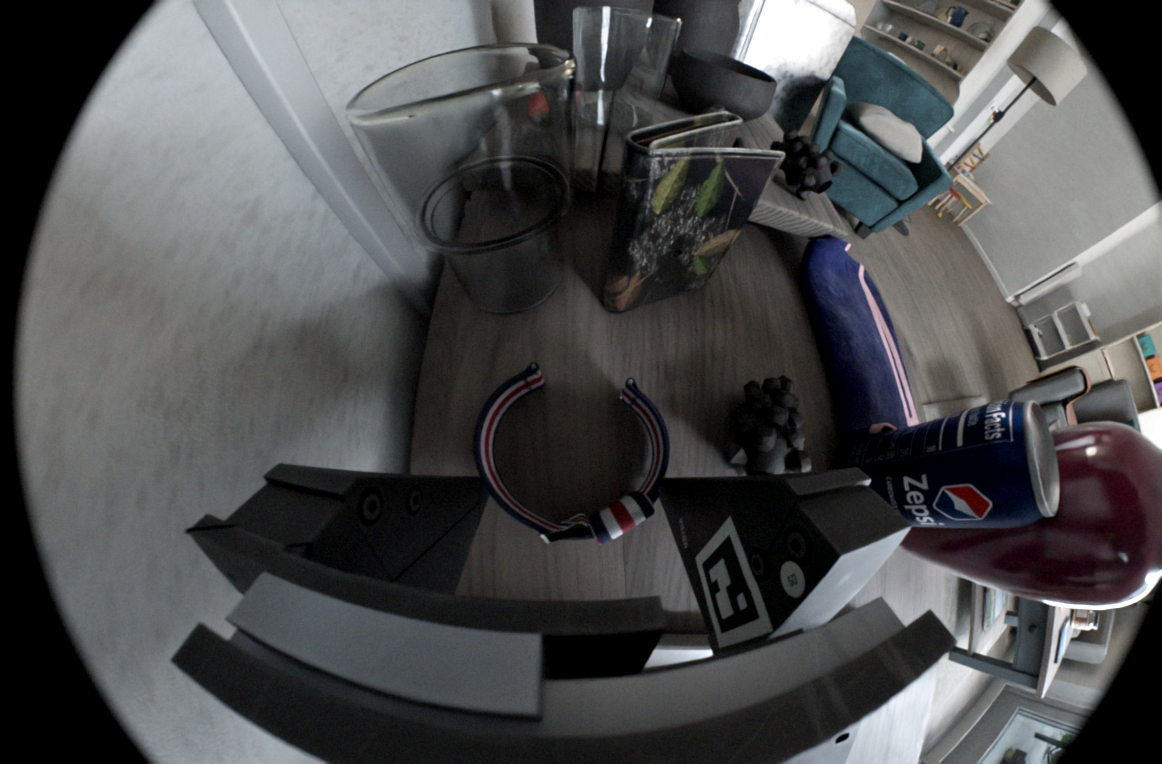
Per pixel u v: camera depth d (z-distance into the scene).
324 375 0.107
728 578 0.065
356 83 0.081
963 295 1.224
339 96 0.075
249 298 0.062
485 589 0.122
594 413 0.157
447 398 0.153
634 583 0.130
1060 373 0.466
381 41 0.082
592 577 0.129
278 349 0.079
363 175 0.100
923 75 0.784
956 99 0.623
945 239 1.504
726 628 0.061
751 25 0.595
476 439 0.120
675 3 0.173
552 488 0.143
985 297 1.333
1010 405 0.054
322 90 0.064
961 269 1.373
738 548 0.063
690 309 0.185
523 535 0.134
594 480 0.146
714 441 0.157
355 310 0.129
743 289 0.196
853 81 0.796
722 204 0.113
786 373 0.176
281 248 0.073
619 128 0.189
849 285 0.196
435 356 0.161
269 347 0.074
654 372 0.168
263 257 0.065
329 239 0.101
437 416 0.149
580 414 0.157
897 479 0.101
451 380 0.157
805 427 0.164
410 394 0.192
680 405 0.163
